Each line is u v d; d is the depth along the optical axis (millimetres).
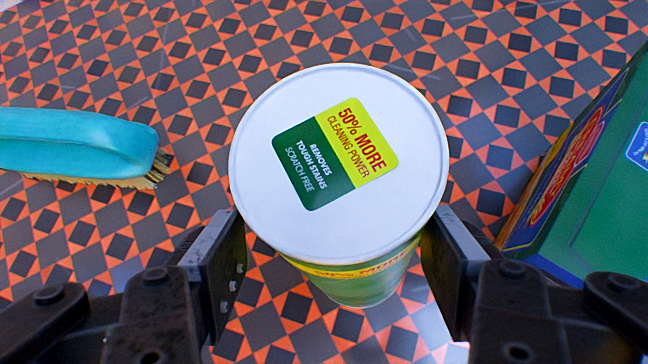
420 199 110
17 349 60
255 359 264
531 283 73
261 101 126
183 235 303
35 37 404
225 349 269
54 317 67
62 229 317
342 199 113
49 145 299
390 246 104
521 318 56
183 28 383
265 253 291
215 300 91
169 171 326
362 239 108
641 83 166
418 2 362
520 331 53
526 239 177
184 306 69
